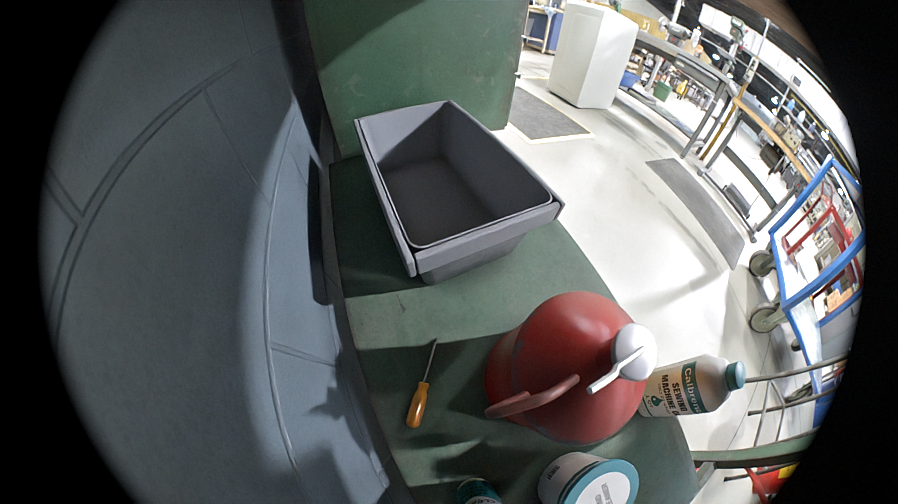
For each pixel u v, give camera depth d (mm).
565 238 542
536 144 1133
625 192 961
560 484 194
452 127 606
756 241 791
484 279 474
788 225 1178
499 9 461
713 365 171
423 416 320
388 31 439
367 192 610
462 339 402
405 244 305
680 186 1057
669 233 824
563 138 1195
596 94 1469
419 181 633
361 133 473
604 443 273
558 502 167
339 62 457
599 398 164
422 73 575
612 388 163
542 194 390
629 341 150
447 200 593
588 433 160
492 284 468
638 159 1179
